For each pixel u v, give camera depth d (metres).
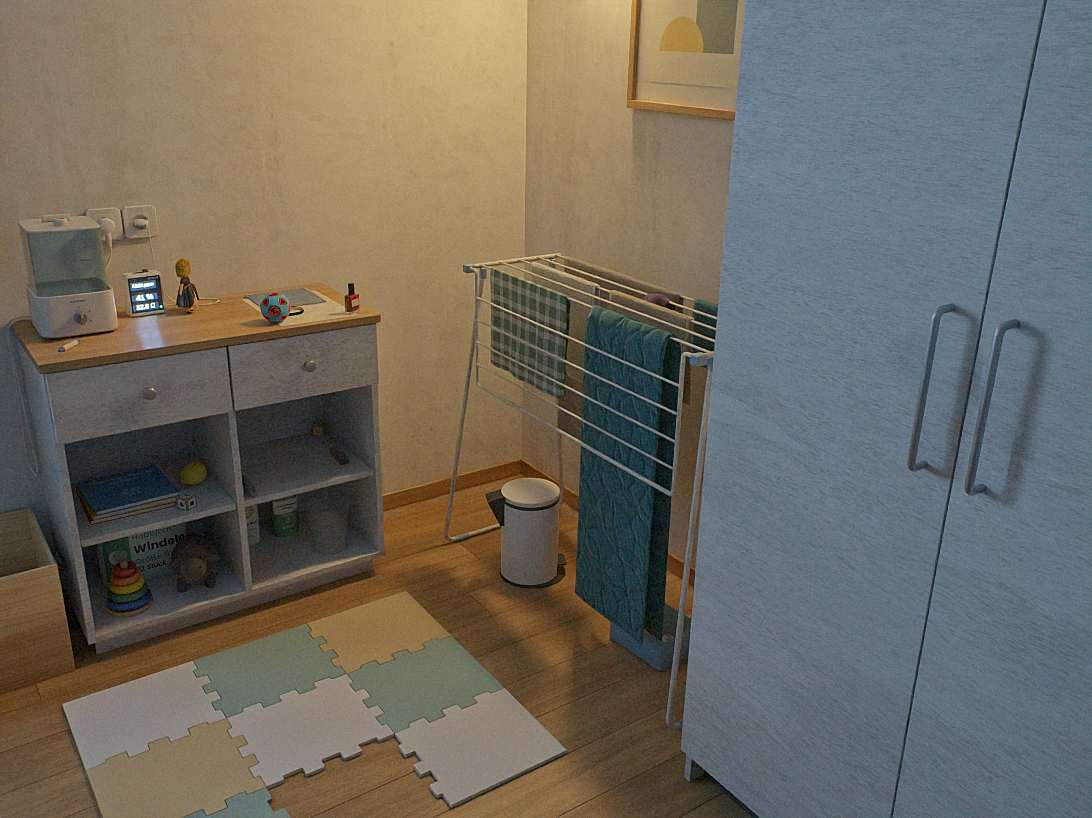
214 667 2.458
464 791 2.080
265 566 2.782
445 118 2.982
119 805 2.029
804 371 1.616
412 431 3.261
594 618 2.712
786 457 1.686
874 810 1.677
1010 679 1.412
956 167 1.330
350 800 2.064
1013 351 1.312
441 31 2.890
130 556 2.652
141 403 2.322
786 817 1.866
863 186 1.455
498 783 2.108
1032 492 1.328
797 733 1.796
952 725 1.510
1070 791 1.370
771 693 1.833
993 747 1.458
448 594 2.809
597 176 2.899
